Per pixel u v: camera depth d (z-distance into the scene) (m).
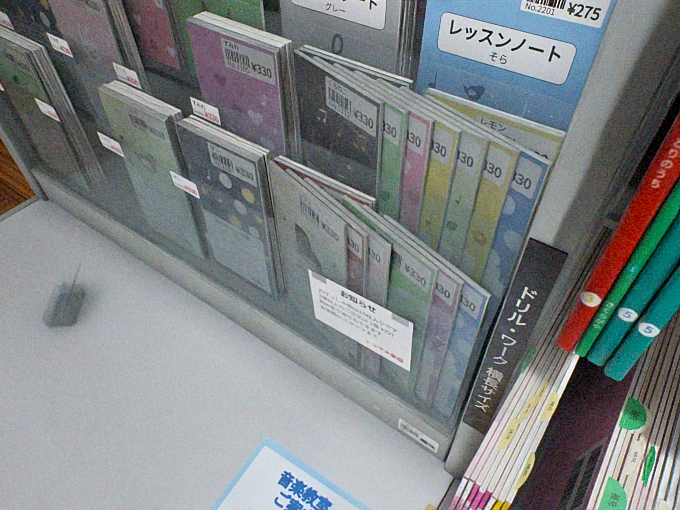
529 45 0.357
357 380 0.572
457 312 0.413
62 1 0.601
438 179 0.400
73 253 0.799
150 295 0.740
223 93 0.521
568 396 0.467
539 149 0.368
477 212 0.399
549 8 0.336
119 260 0.787
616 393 0.349
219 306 0.700
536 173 0.343
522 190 0.359
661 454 0.301
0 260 0.791
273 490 0.550
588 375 0.449
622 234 0.144
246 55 0.467
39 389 0.643
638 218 0.138
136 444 0.593
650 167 0.129
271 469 0.564
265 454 0.576
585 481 0.301
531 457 0.291
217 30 0.473
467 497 0.320
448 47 0.393
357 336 0.520
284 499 0.543
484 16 0.364
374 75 0.417
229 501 0.543
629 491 0.284
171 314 0.716
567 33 0.338
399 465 0.571
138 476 0.569
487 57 0.380
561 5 0.331
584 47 0.337
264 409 0.618
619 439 0.306
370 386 0.564
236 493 0.548
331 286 0.489
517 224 0.379
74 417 0.617
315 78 0.438
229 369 0.656
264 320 0.630
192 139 0.530
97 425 0.609
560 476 0.347
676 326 0.373
